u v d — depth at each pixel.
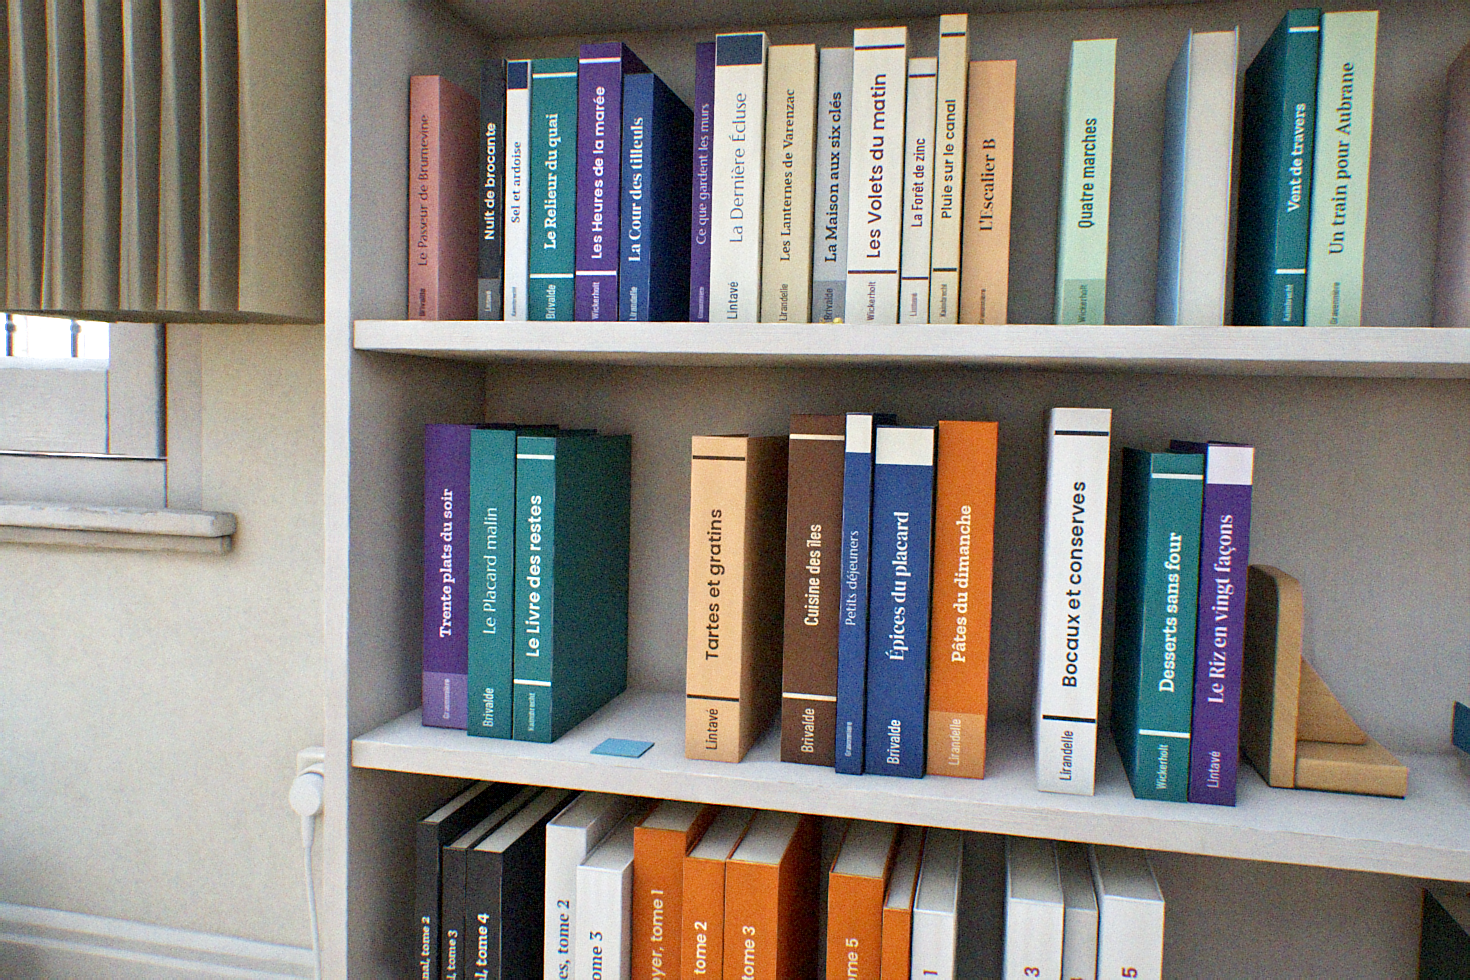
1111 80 0.755
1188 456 0.724
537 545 0.825
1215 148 0.765
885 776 0.776
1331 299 0.733
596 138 0.842
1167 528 0.729
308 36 0.953
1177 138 0.801
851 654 0.772
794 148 0.812
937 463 0.768
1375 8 0.848
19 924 1.192
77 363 1.159
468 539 0.851
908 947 0.751
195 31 0.929
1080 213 0.764
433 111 0.868
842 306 0.820
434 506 0.856
